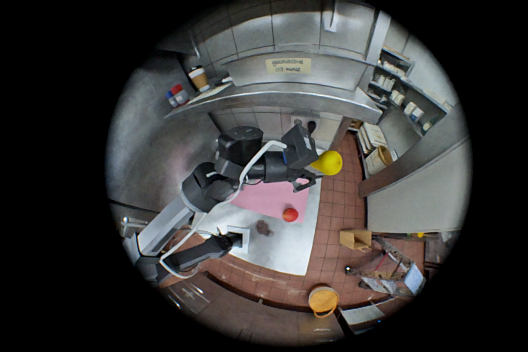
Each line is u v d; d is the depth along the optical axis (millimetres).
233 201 483
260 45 178
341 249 954
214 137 560
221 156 136
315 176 244
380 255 787
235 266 848
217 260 858
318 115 403
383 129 1337
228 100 149
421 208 359
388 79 744
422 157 385
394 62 591
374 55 122
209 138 520
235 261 888
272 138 621
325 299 488
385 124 1269
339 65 103
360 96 132
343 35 112
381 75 761
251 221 434
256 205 474
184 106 183
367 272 525
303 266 319
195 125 392
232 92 152
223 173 126
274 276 810
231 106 162
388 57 582
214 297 360
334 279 733
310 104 138
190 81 270
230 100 149
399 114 897
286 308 520
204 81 220
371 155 1260
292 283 751
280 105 150
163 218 69
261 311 381
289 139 163
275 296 635
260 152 120
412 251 622
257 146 150
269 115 464
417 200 420
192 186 102
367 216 1082
